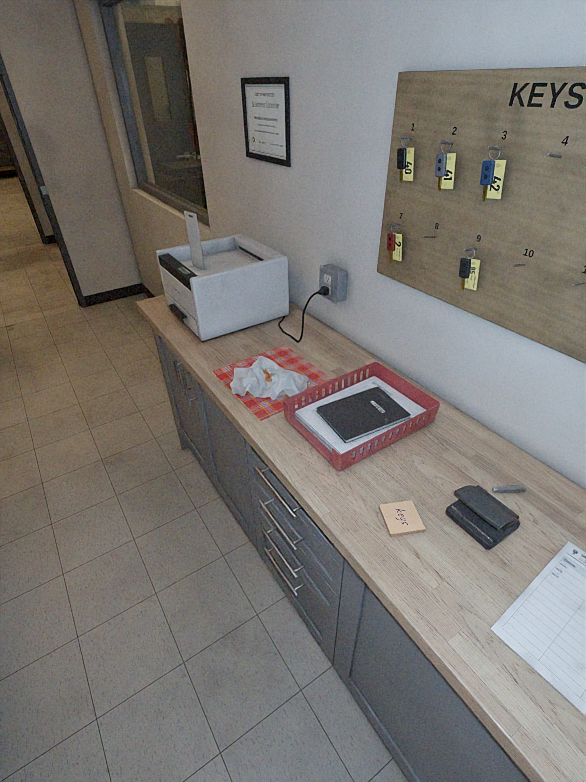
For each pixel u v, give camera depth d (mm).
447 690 802
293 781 1251
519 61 779
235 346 1501
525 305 913
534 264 866
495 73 804
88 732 1354
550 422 978
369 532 880
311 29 1175
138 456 2344
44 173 3253
